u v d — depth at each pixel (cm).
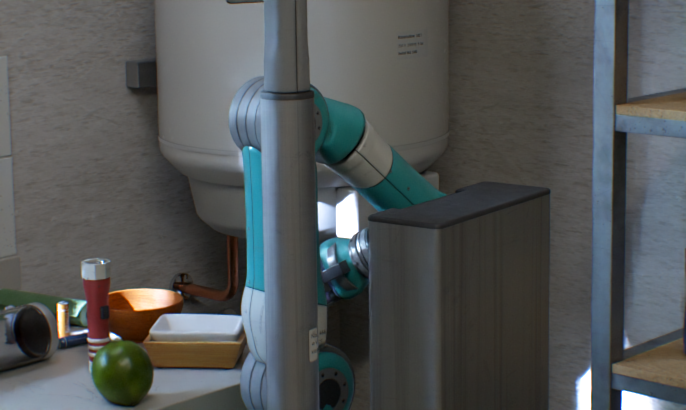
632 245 269.4
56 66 261.2
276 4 162.1
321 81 243.4
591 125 271.5
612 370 225.9
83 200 267.9
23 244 260.3
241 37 243.6
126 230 275.1
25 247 260.6
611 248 223.2
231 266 274.3
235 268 274.4
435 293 165.5
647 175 265.7
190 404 203.5
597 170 222.9
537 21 275.8
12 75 255.3
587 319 277.3
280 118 163.4
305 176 164.9
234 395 208.8
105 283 211.8
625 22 219.6
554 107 275.9
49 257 264.2
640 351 231.9
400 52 247.8
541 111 277.8
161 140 260.3
